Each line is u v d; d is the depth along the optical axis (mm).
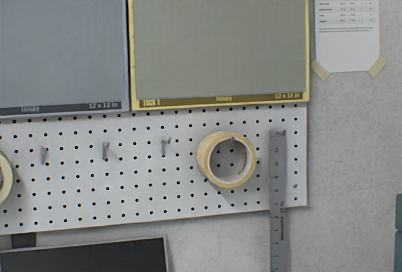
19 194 1180
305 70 1282
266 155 1301
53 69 1150
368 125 1380
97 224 1226
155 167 1243
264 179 1306
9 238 1206
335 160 1369
